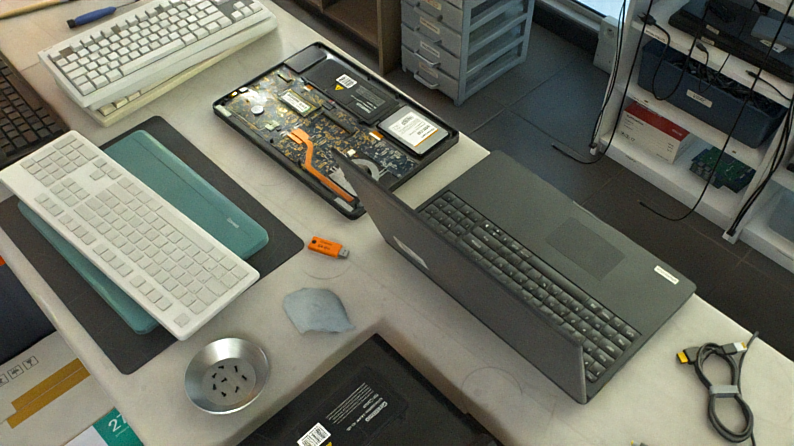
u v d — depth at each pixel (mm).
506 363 950
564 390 915
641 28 2020
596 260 1029
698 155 2256
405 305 1007
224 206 1092
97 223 1057
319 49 1329
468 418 838
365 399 848
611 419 901
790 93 1833
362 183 862
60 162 1136
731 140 2043
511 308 776
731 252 2176
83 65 1227
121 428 1329
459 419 838
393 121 1207
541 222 1073
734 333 974
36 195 1094
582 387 826
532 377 938
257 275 1006
